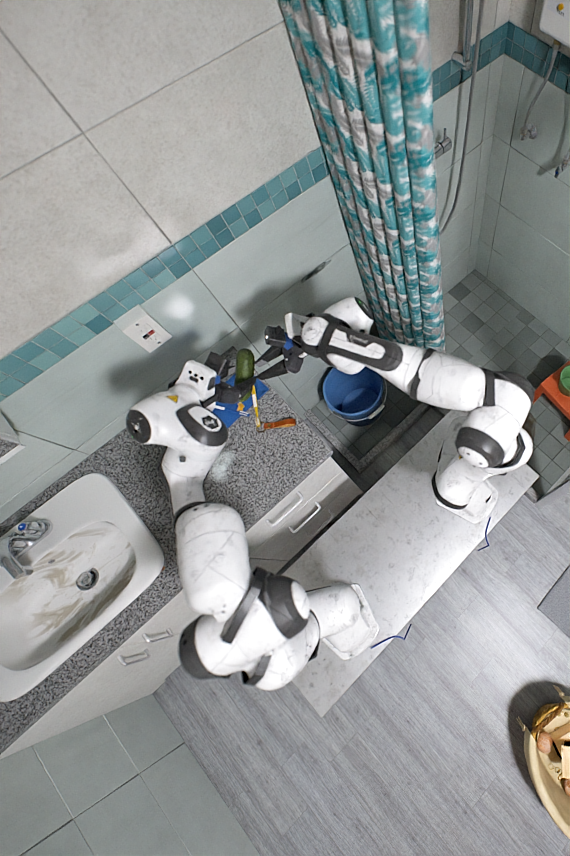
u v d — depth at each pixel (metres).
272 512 1.419
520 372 2.380
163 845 1.421
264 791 1.776
